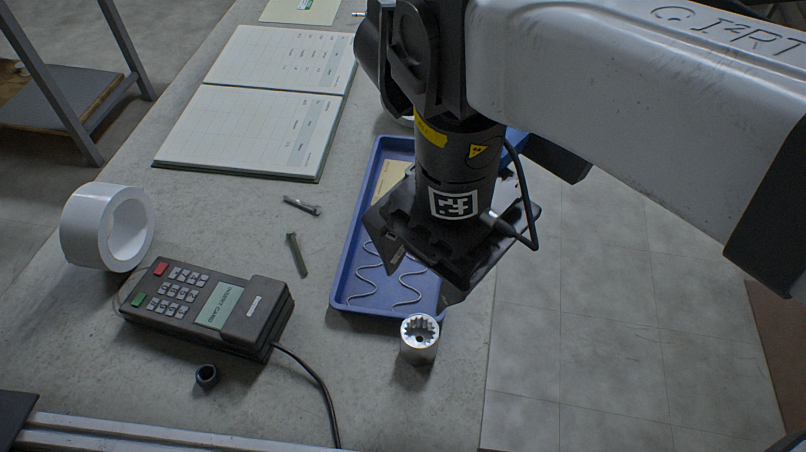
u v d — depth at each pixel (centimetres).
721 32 15.4
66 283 66.0
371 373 58.2
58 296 64.8
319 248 69.2
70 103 211.4
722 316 168.5
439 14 23.2
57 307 63.9
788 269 13.6
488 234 39.2
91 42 271.8
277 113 85.0
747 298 172.6
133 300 59.9
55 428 52.3
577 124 19.3
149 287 61.3
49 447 51.2
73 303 64.2
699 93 14.5
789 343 161.9
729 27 15.6
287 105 86.3
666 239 188.2
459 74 23.3
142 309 59.5
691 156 15.5
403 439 53.7
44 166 214.2
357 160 79.7
